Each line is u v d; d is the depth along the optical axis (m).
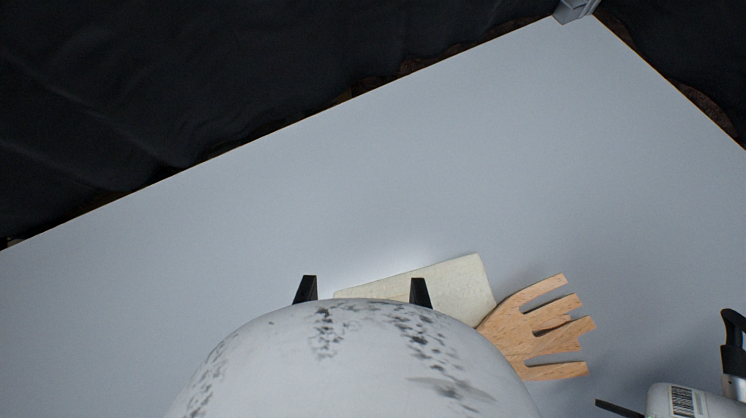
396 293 0.297
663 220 0.321
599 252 0.312
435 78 0.411
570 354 0.279
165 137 0.326
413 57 0.423
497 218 0.332
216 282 0.322
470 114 0.385
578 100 0.385
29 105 0.241
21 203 0.319
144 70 0.266
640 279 0.300
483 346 0.054
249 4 0.254
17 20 0.190
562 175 0.347
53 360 0.300
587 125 0.370
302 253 0.329
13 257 0.345
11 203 0.312
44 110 0.251
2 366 0.300
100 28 0.224
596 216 0.327
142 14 0.223
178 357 0.296
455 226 0.331
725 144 0.351
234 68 0.307
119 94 0.265
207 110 0.329
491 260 0.315
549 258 0.313
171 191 0.367
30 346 0.307
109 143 0.311
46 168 0.305
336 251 0.328
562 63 0.409
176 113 0.320
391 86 0.409
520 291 0.268
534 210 0.333
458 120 0.383
